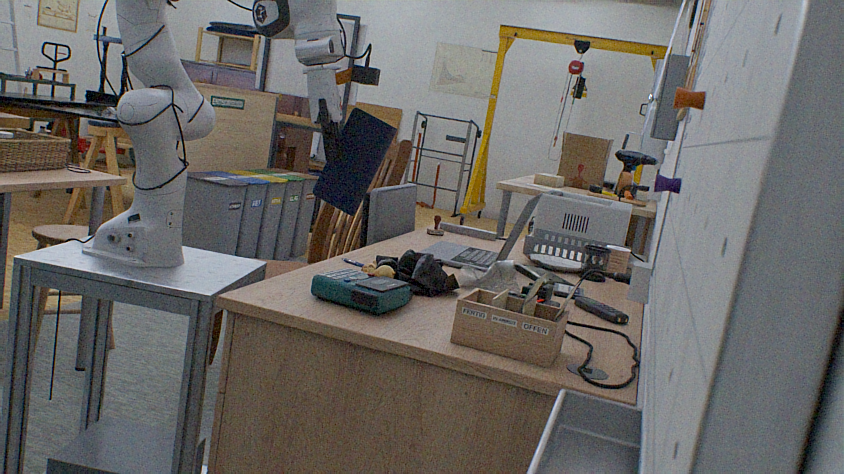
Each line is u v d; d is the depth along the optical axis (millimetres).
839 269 205
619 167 9083
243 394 1531
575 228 2917
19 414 1687
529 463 1368
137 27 1691
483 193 9308
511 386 1362
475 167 8701
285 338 1488
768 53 285
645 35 8832
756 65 318
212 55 10539
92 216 2803
